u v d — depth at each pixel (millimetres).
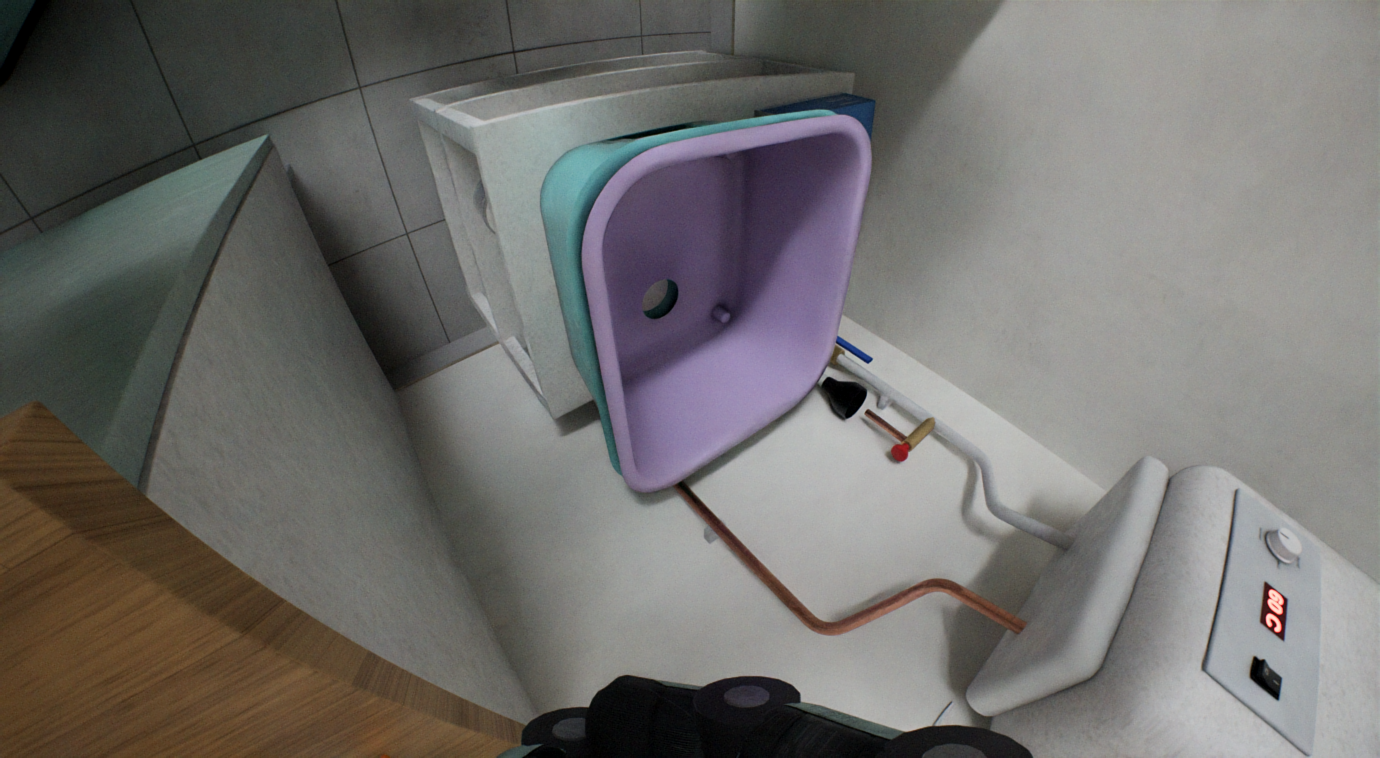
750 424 707
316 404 343
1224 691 221
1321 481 399
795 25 828
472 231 689
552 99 646
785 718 69
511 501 747
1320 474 399
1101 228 576
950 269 836
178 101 456
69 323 150
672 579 654
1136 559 358
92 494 76
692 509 741
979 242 761
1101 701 277
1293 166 330
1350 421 352
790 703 76
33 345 137
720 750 70
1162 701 236
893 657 558
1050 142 581
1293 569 272
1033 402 800
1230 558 294
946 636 572
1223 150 392
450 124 507
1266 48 300
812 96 698
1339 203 301
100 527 75
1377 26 205
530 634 587
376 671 195
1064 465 778
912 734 59
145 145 451
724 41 981
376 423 570
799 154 571
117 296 167
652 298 739
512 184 495
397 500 477
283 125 588
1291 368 407
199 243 211
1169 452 601
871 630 588
